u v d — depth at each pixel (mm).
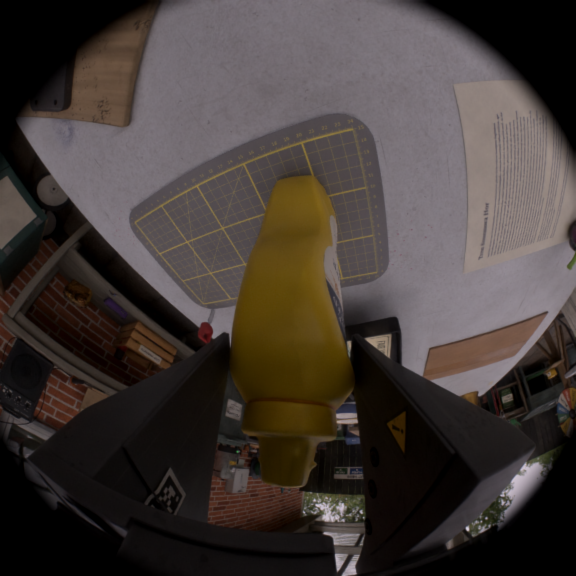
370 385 70
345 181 159
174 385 52
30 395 540
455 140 114
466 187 140
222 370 85
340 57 90
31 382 570
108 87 89
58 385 883
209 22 70
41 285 883
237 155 151
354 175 154
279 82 108
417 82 91
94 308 1303
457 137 112
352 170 151
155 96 111
